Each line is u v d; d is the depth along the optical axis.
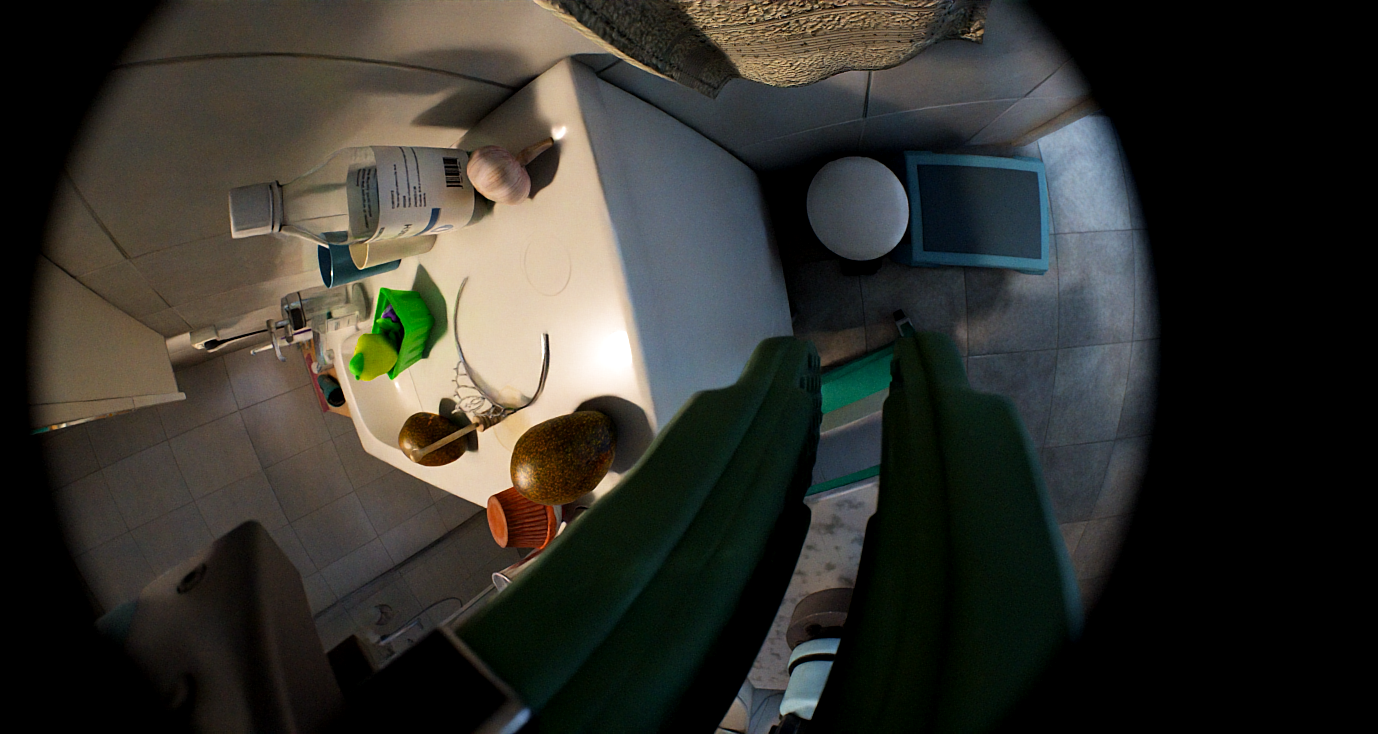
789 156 0.631
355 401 0.811
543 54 0.217
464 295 0.375
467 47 0.185
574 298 0.288
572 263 0.279
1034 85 0.171
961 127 0.393
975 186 0.425
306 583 1.291
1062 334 0.447
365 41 0.141
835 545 0.368
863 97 0.330
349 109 0.202
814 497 0.381
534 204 0.283
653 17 0.106
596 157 0.241
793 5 0.086
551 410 0.345
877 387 0.666
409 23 0.142
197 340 0.574
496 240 0.322
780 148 0.569
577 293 0.285
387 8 0.123
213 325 0.610
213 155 0.158
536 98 0.249
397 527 1.757
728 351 0.424
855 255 0.584
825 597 0.373
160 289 0.291
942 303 0.672
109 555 0.523
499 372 0.376
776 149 0.574
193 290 0.367
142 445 0.785
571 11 0.085
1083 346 0.403
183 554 0.838
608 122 0.256
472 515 2.150
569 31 0.194
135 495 0.713
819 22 0.095
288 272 0.537
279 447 1.329
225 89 0.112
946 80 0.240
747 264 0.534
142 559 0.660
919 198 0.514
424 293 0.427
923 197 0.506
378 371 0.385
